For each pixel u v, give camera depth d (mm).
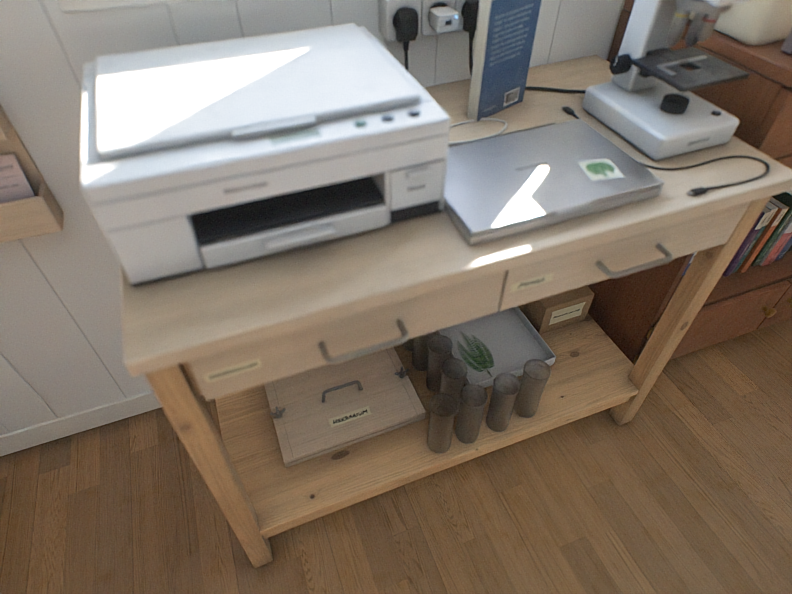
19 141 854
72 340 1158
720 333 1376
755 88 874
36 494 1240
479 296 752
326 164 629
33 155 881
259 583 1103
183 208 600
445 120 649
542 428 1186
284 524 1035
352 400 1187
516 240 717
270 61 735
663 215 757
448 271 675
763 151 904
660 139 821
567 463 1281
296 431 1134
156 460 1293
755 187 798
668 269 1144
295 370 713
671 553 1142
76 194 947
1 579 1118
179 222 610
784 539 1165
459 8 928
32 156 881
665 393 1420
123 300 642
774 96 850
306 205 688
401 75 704
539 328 1342
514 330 1363
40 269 1022
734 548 1151
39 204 881
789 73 822
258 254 675
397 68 747
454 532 1170
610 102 900
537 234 726
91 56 816
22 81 807
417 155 668
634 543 1155
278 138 614
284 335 658
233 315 624
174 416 695
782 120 865
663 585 1100
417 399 1188
